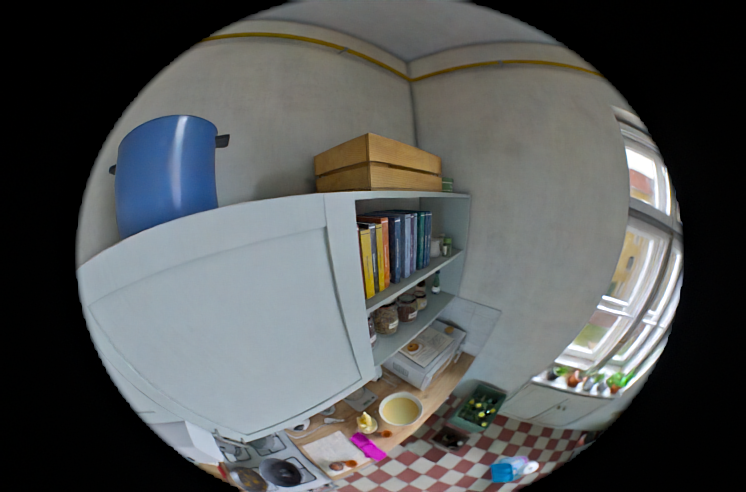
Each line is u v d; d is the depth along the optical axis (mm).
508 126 504
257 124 348
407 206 935
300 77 336
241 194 407
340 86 456
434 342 966
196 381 135
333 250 297
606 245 354
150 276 99
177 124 82
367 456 384
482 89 464
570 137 316
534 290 683
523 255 693
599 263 396
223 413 157
